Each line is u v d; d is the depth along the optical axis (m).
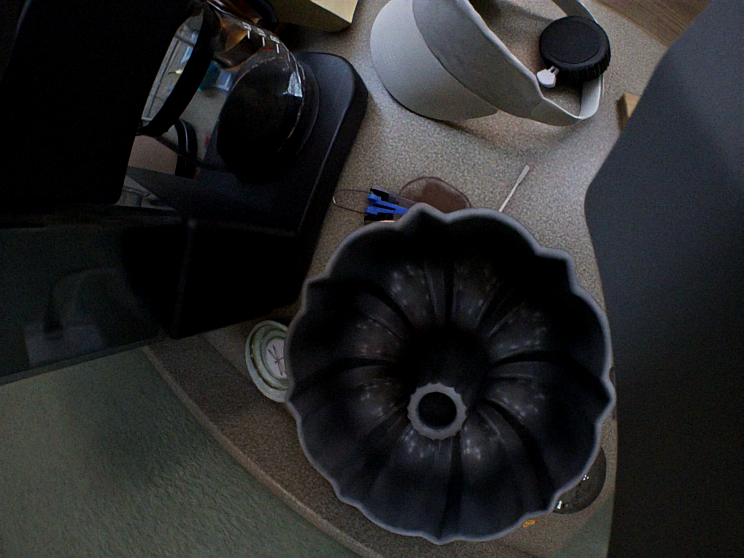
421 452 0.290
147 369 0.303
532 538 0.263
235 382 0.355
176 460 0.227
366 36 0.273
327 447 0.253
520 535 0.268
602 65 0.162
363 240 0.204
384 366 0.302
